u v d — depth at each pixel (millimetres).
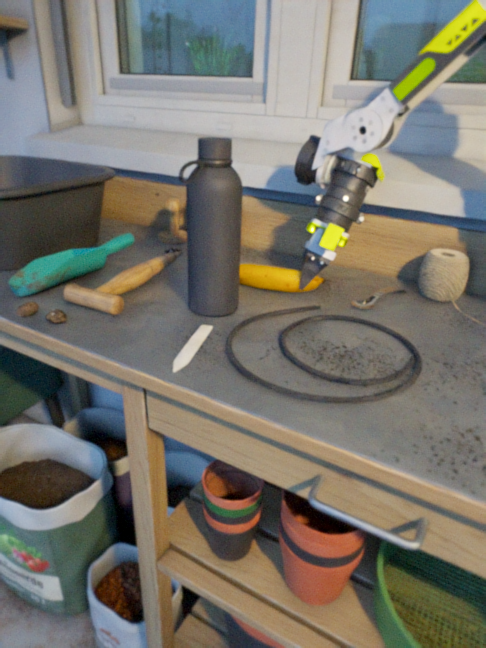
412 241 772
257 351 562
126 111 1124
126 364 525
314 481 471
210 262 602
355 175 655
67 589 1048
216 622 948
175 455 1237
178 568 687
